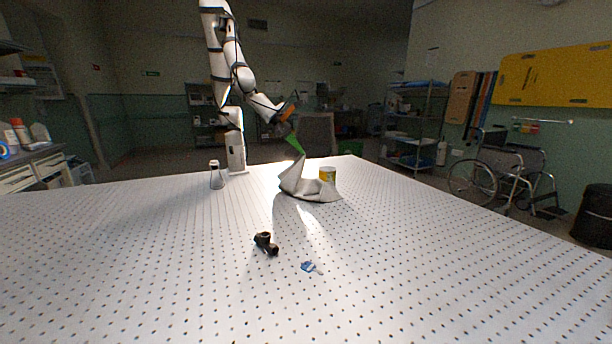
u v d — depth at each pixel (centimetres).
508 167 221.8
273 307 43.0
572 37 210.6
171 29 468.0
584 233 194.4
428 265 54.1
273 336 37.8
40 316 40.9
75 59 319.8
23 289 46.6
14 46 185.2
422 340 37.4
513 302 44.7
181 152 497.1
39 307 42.7
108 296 45.5
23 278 49.4
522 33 242.9
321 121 325.9
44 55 319.9
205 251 58.4
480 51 281.9
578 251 59.5
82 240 62.4
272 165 131.4
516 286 48.3
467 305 43.8
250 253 57.8
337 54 629.0
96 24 396.9
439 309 43.3
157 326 39.3
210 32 86.5
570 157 221.5
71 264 53.5
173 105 510.8
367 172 120.5
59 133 351.7
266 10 526.4
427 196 91.9
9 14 296.2
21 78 196.6
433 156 361.9
